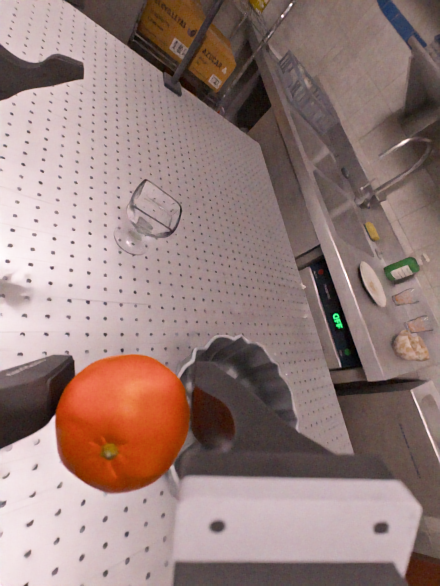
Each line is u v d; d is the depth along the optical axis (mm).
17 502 266
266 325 654
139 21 1197
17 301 333
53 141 458
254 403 86
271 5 1506
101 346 378
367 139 1557
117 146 555
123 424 87
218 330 541
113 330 399
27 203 388
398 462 947
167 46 1332
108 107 584
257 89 1930
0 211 360
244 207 813
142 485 92
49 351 335
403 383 1222
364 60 1639
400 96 1447
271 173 1263
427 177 1299
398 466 946
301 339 734
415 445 917
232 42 1641
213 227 667
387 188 1436
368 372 815
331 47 1750
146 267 484
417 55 1139
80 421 87
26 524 271
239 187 842
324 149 1589
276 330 673
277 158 1246
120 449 89
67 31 592
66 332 356
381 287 1078
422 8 1420
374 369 804
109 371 96
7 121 417
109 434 87
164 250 529
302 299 828
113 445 88
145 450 89
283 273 813
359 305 880
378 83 1551
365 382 1389
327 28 1649
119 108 607
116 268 443
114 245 457
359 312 860
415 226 1311
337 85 1764
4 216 361
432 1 1387
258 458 51
